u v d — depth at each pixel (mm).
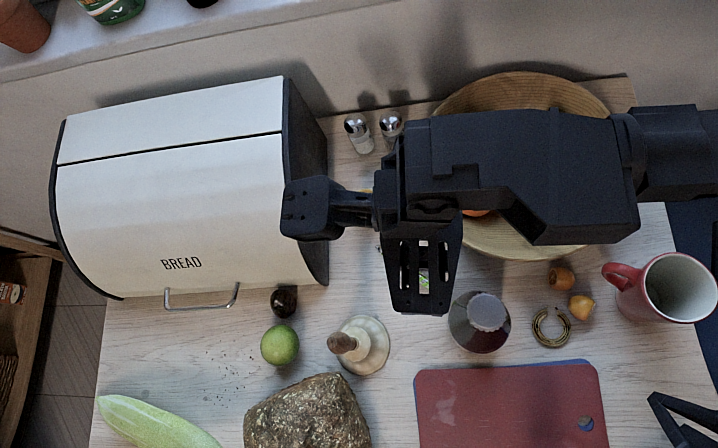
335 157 725
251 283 644
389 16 557
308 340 636
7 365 1448
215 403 638
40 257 1594
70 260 631
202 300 697
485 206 241
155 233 589
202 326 683
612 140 209
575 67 659
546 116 219
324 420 524
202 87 700
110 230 600
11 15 573
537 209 205
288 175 533
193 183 565
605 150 208
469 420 547
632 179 208
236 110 572
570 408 524
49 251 1587
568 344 555
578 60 643
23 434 1508
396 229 271
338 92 716
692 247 803
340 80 685
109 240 607
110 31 602
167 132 588
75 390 1514
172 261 609
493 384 554
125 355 698
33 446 1483
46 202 1208
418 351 595
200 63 642
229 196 556
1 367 1409
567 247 524
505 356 568
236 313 676
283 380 626
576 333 557
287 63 644
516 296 589
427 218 247
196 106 591
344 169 714
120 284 663
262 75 671
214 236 576
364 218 323
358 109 766
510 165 214
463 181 219
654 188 208
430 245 331
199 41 597
